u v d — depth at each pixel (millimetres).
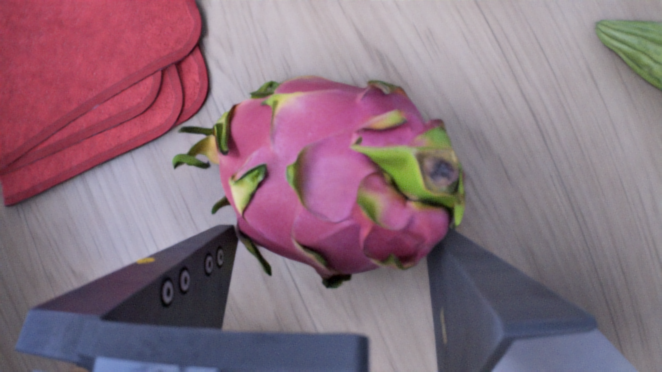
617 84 198
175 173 223
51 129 221
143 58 214
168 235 223
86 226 229
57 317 79
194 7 217
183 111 219
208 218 221
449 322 122
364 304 213
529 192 204
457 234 147
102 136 222
